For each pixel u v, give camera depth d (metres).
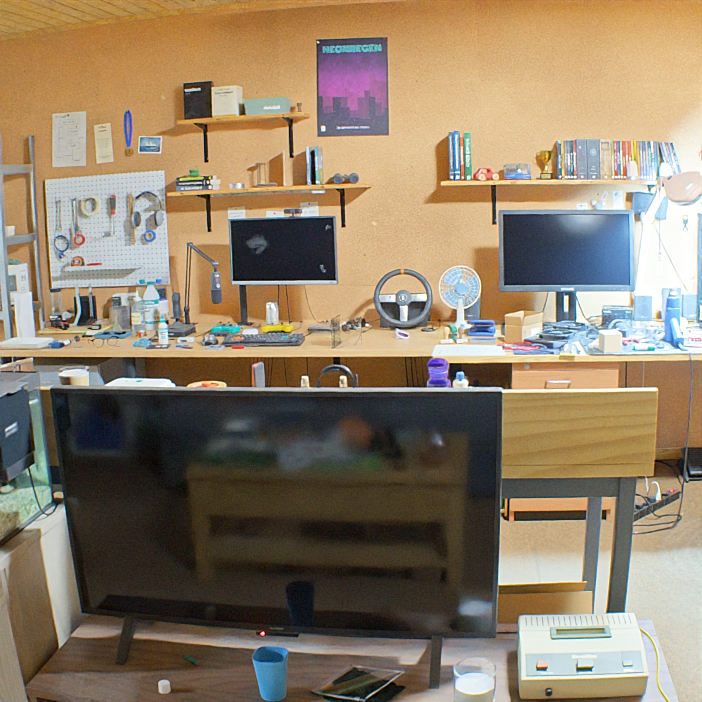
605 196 4.083
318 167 4.150
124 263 4.507
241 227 4.130
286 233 4.073
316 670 1.669
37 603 1.722
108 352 3.825
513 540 3.399
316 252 4.049
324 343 3.820
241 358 4.519
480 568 1.616
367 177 4.254
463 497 1.596
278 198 4.342
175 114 4.348
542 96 4.048
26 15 3.964
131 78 4.350
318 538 1.656
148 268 4.491
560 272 3.803
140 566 1.732
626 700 1.471
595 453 1.752
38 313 4.665
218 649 1.758
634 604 2.767
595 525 2.306
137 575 1.738
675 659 2.381
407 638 1.845
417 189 4.226
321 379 4.471
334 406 1.604
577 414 1.744
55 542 1.827
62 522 1.867
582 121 4.038
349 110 4.206
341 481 1.628
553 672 1.510
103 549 1.740
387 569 1.646
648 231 3.928
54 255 4.565
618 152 3.907
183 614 1.737
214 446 1.656
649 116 3.978
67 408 1.694
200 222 4.427
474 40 4.051
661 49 3.908
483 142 4.134
